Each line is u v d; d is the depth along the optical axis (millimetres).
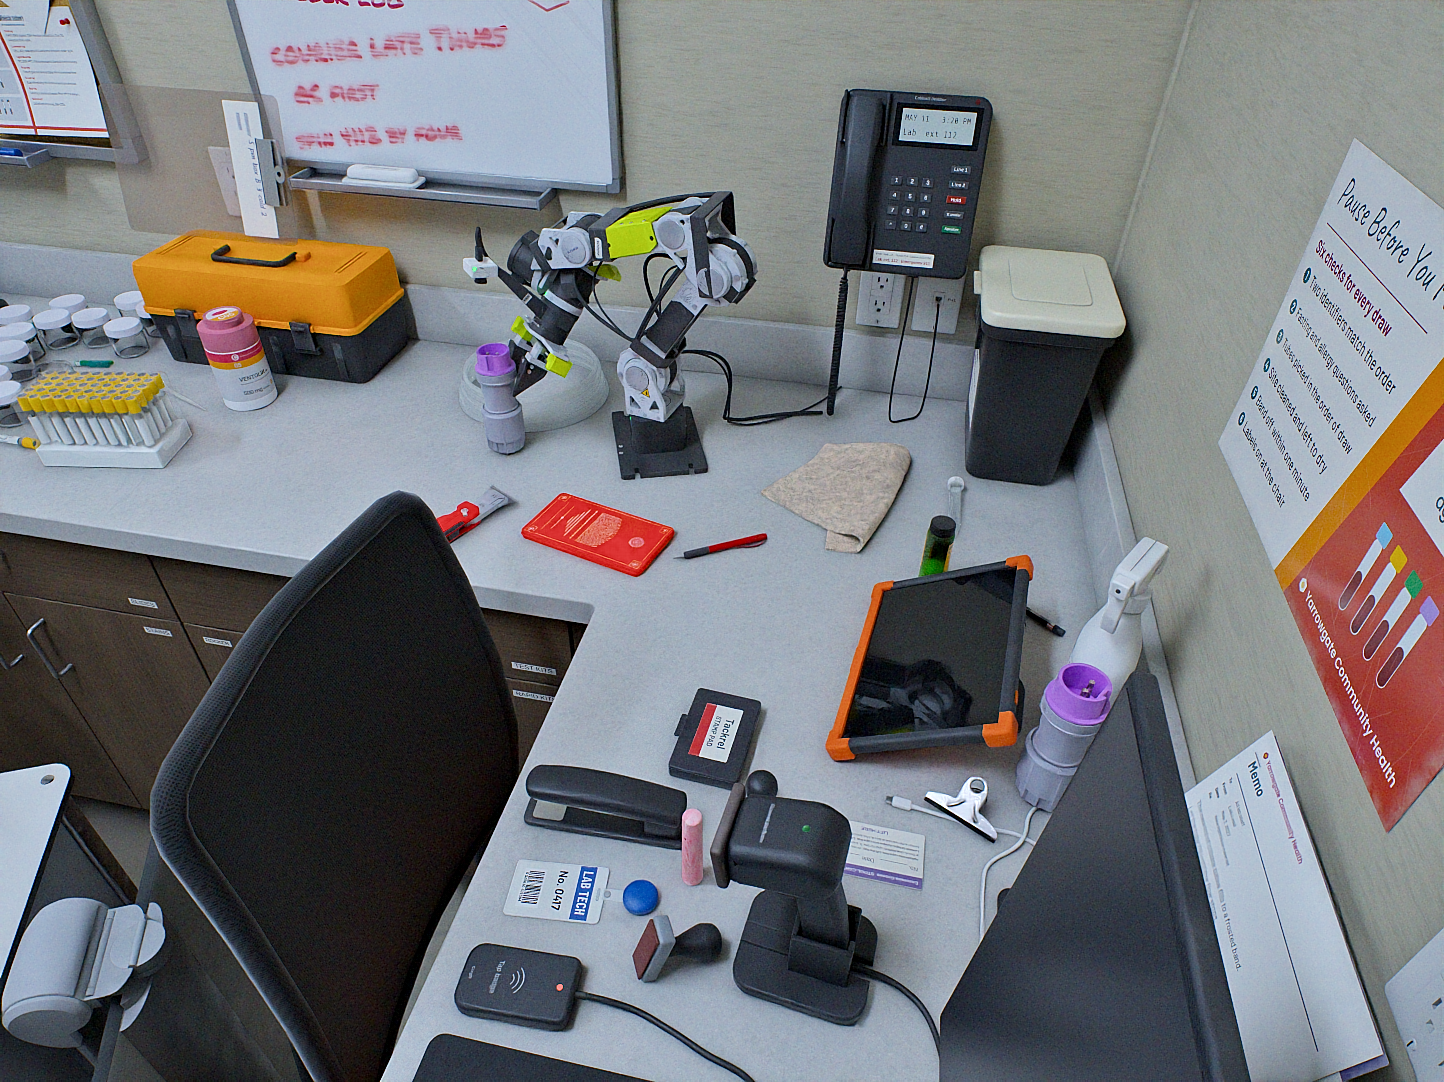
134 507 1249
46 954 735
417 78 1369
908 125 1236
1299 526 678
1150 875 306
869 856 847
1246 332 833
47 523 1233
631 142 1378
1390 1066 495
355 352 1481
